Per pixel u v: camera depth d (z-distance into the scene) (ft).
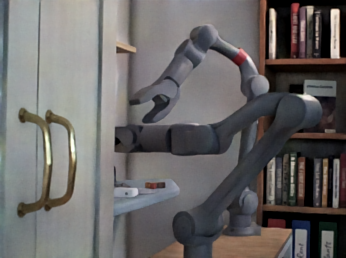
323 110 7.375
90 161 3.378
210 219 4.263
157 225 8.733
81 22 3.241
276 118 3.850
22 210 2.629
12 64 2.571
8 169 2.556
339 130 7.888
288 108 3.775
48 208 2.855
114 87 3.615
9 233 2.569
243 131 6.005
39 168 2.801
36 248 2.785
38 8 2.765
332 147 7.915
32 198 2.745
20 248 2.653
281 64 7.240
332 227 7.007
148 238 8.774
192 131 4.293
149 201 5.645
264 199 7.434
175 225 4.282
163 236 8.704
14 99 2.592
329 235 7.015
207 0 8.521
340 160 7.078
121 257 8.698
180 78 5.601
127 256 8.874
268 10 7.506
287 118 3.782
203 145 4.213
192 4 8.589
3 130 2.543
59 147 3.035
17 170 2.623
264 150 3.956
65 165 3.098
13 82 2.582
